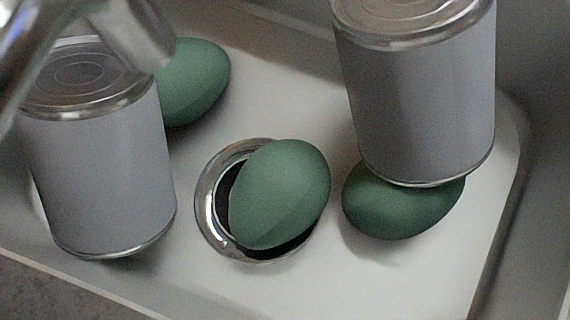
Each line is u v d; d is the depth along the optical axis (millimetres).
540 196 386
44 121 335
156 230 403
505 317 364
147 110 359
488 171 436
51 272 314
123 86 350
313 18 463
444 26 290
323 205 402
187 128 464
